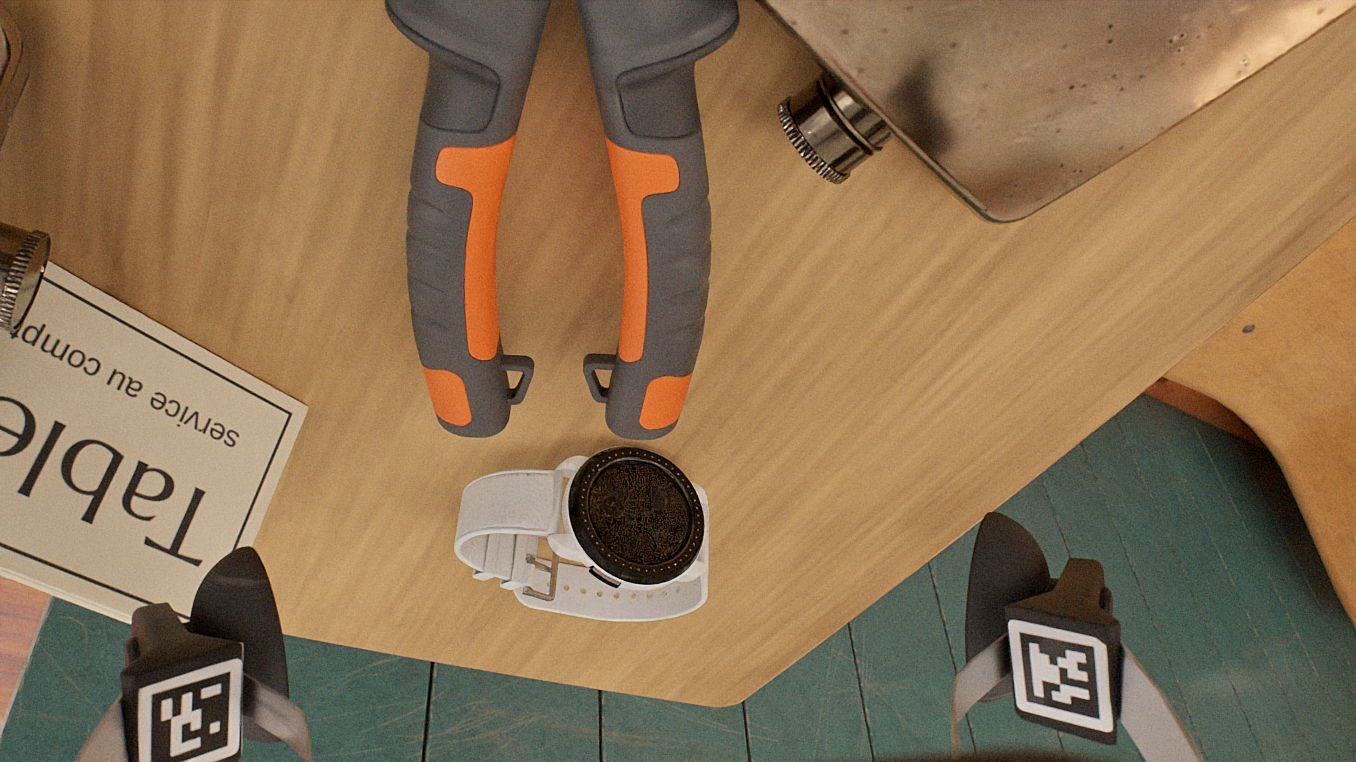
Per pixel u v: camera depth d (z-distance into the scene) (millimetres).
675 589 330
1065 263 244
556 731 617
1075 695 158
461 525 276
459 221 193
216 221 216
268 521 307
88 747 125
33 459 209
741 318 251
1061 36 166
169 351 238
